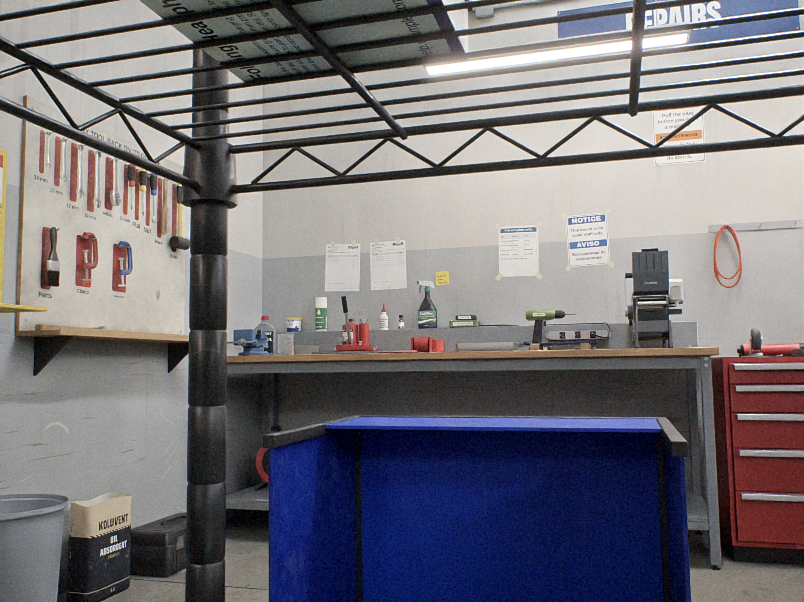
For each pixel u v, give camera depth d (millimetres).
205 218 496
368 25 332
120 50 3241
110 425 3084
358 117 4377
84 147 2969
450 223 4164
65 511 2816
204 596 475
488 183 4122
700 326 3750
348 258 4319
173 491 3499
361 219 4317
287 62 371
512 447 2085
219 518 485
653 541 1962
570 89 4037
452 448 2132
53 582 2137
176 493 3522
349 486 2143
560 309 3953
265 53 360
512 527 2068
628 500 1987
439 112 441
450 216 4168
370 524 2183
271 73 385
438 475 2138
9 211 2609
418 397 4132
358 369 3477
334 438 2045
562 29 4075
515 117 452
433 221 4193
